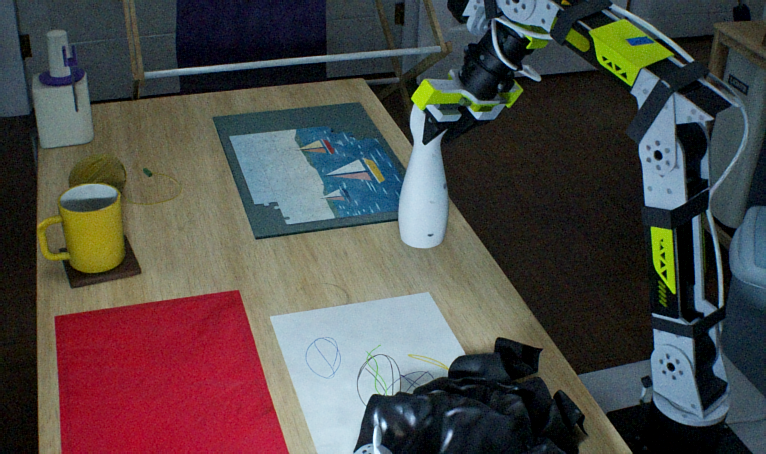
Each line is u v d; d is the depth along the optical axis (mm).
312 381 1124
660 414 1171
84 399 1084
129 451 1017
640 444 1194
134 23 1948
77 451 1013
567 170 3197
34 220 2841
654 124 1049
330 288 1286
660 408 1169
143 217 1428
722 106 1026
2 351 2317
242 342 1182
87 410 1069
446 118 1225
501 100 1251
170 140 1646
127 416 1063
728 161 2662
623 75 1058
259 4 2453
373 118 1740
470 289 1293
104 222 1248
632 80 1049
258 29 2488
